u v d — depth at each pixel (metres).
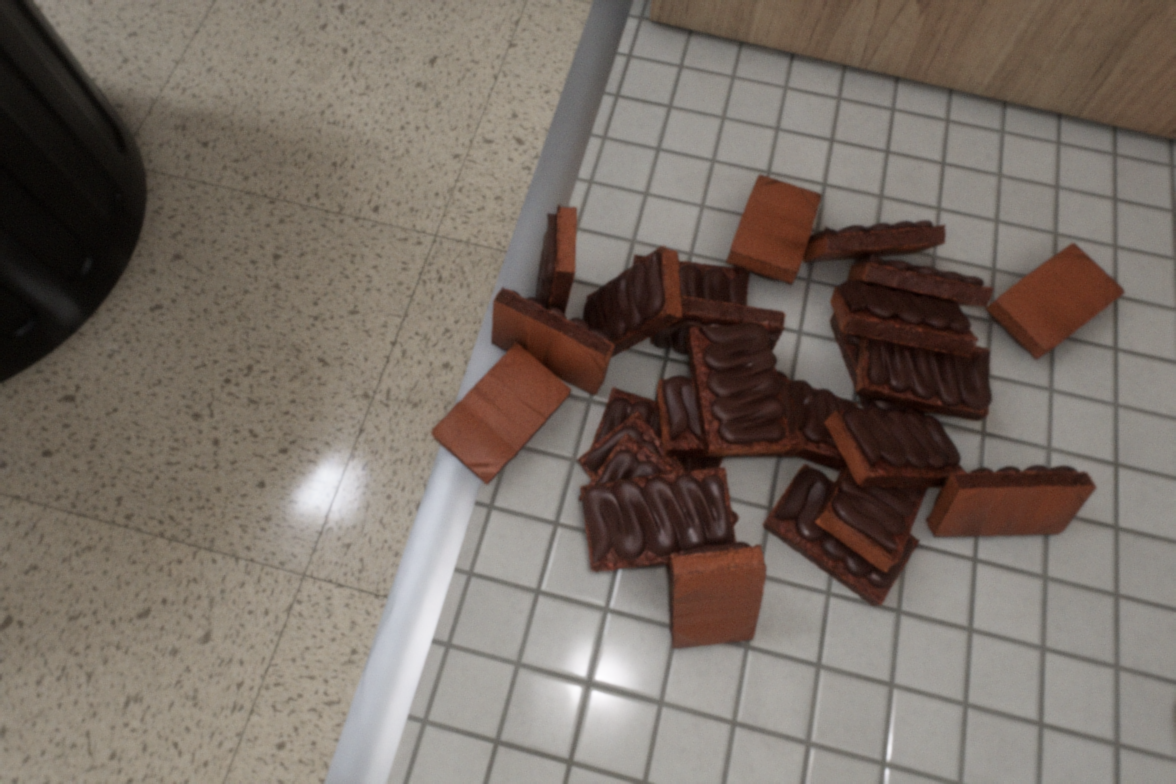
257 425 0.609
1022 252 0.677
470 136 0.717
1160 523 0.588
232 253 0.667
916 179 0.705
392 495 0.589
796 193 0.670
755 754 0.525
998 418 0.619
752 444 0.527
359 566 0.569
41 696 0.533
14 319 0.585
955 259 0.674
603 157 0.710
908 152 0.717
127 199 0.651
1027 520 0.564
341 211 0.685
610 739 0.527
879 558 0.523
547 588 0.564
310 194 0.691
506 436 0.582
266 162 0.703
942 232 0.617
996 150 0.719
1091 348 0.643
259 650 0.546
